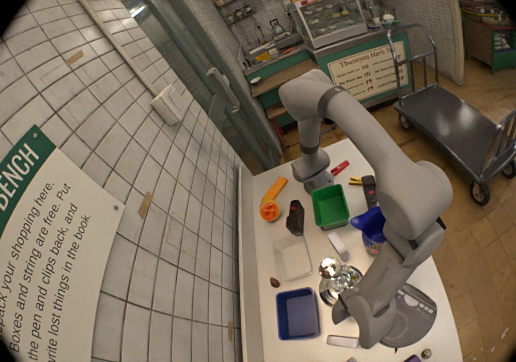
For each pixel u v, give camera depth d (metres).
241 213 0.675
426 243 0.190
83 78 0.269
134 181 0.352
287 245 0.630
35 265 0.131
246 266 0.569
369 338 0.256
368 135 0.204
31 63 0.149
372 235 0.515
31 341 0.078
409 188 0.172
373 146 0.202
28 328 0.084
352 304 0.291
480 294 0.673
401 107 1.490
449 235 1.010
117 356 0.177
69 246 0.189
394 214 0.187
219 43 1.495
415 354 0.281
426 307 0.304
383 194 0.196
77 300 0.168
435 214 0.164
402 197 0.172
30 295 0.109
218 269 0.498
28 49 0.134
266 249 0.655
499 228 0.784
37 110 0.173
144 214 0.350
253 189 0.852
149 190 0.383
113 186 0.302
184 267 0.394
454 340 0.245
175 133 0.537
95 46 0.300
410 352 0.291
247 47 2.814
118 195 0.307
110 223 0.268
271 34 2.676
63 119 0.223
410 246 0.207
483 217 0.905
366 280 0.280
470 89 1.491
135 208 0.334
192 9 1.144
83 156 0.255
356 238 0.540
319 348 0.401
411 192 0.169
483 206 0.939
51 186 0.186
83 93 0.268
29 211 0.145
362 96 1.867
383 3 2.079
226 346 0.387
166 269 0.348
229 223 0.644
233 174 0.815
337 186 0.622
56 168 0.199
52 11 0.161
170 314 0.306
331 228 0.587
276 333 0.472
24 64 0.135
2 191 0.109
